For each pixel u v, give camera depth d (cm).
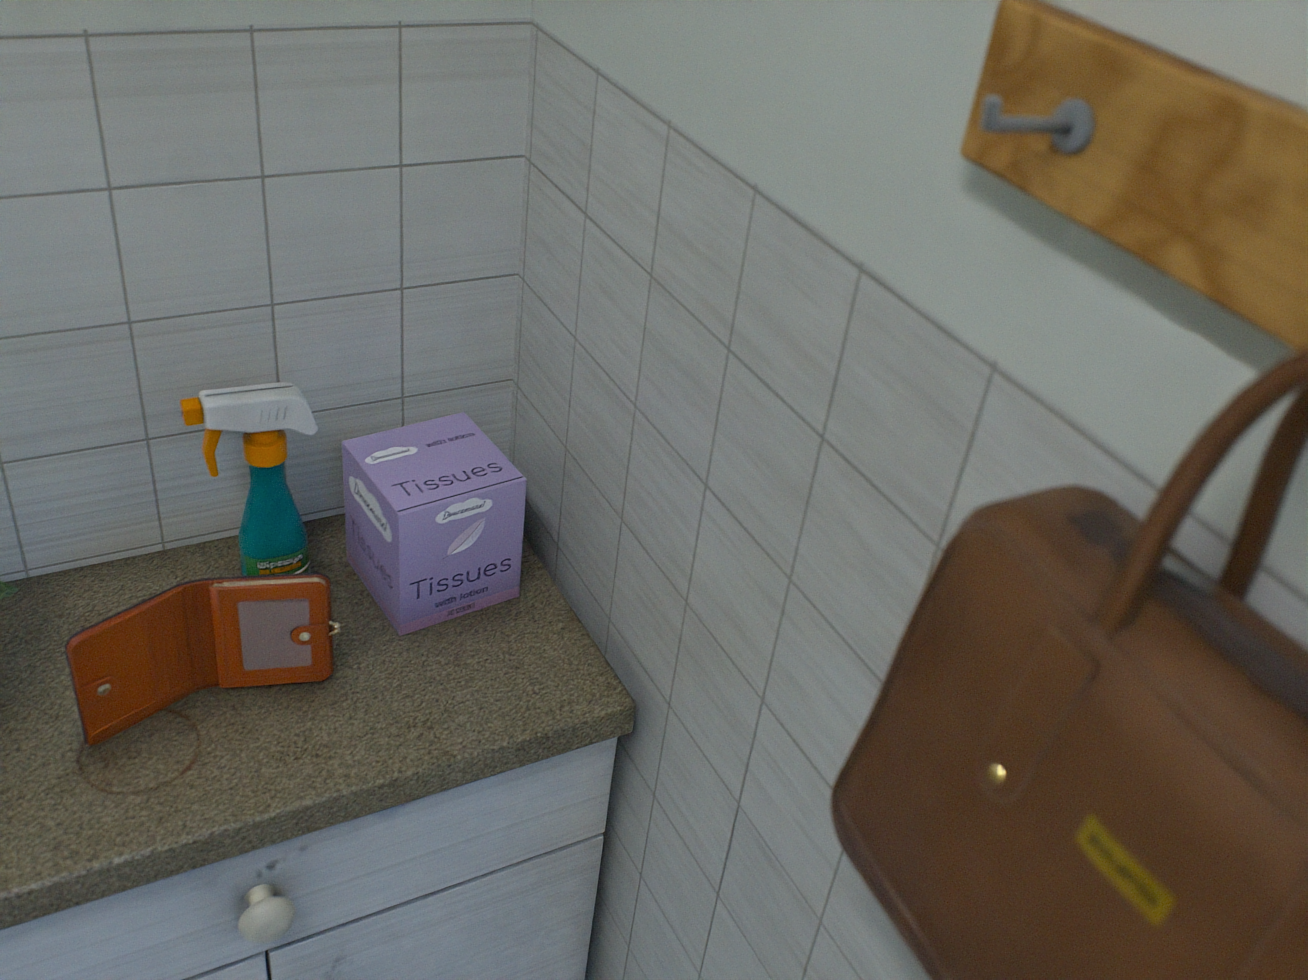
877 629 70.6
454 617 103.8
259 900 91.5
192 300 95.9
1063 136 49.0
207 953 93.8
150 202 90.2
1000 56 51.6
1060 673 43.4
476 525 99.4
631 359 92.0
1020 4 50.2
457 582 101.7
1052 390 55.1
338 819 89.2
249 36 87.0
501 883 106.9
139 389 98.0
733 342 78.6
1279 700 40.4
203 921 91.5
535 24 95.5
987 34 54.4
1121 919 41.4
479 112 98.3
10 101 82.2
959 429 61.1
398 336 106.5
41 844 81.6
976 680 47.2
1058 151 49.9
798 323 71.7
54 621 98.4
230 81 88.1
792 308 72.0
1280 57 42.7
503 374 114.1
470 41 94.7
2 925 79.6
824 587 74.7
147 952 90.6
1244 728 39.4
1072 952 43.3
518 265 108.2
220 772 88.1
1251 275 43.3
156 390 98.7
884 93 61.2
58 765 87.0
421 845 98.7
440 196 100.9
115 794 85.5
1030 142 51.1
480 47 95.4
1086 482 54.4
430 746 92.2
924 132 59.2
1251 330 45.7
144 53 84.4
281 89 90.1
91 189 87.7
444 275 105.2
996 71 52.0
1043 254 54.0
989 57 52.2
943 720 49.1
